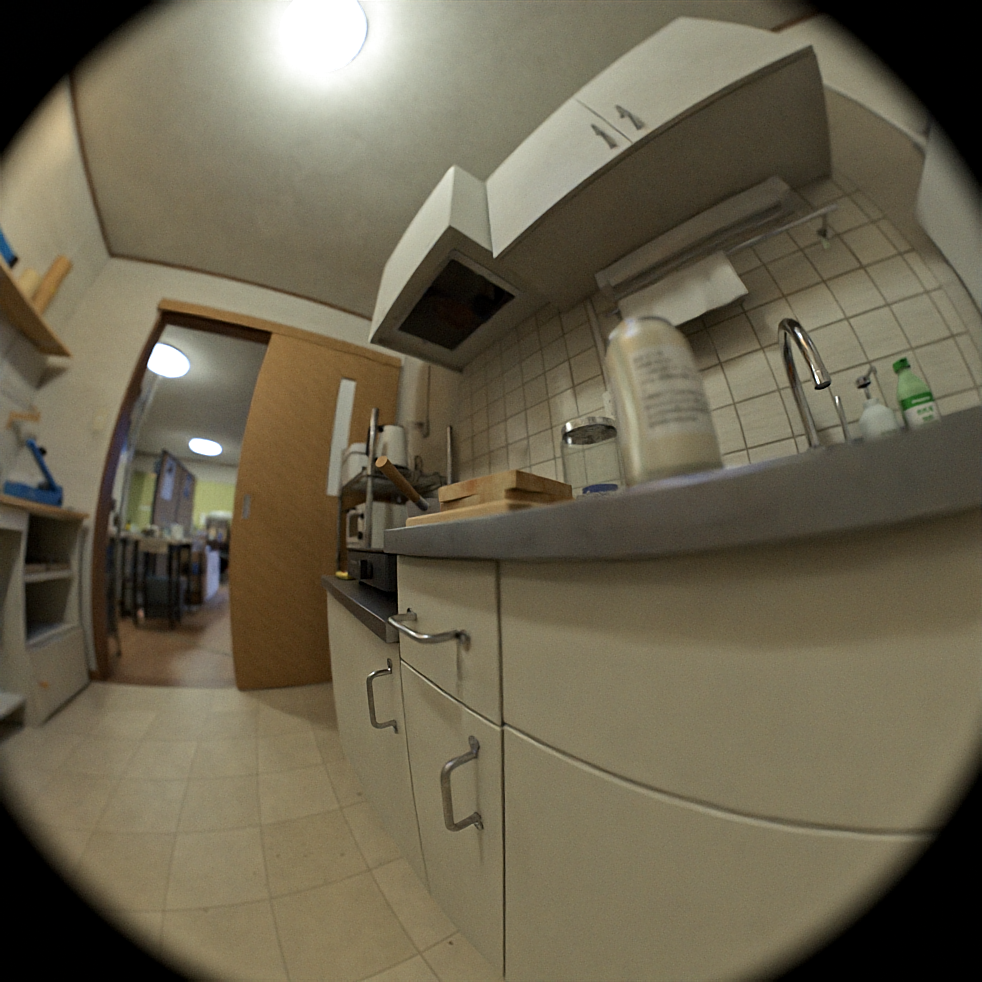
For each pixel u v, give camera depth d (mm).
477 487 296
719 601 95
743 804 54
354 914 168
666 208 441
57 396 535
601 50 347
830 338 289
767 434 404
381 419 1758
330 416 1546
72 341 572
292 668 1130
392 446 1152
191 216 752
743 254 408
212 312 1117
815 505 61
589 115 393
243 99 366
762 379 410
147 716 494
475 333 1066
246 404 2818
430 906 214
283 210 941
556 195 479
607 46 326
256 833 288
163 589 1551
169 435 3249
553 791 132
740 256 415
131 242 677
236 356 1982
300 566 1294
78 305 565
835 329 278
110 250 626
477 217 678
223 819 284
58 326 476
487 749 187
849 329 255
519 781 155
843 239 217
